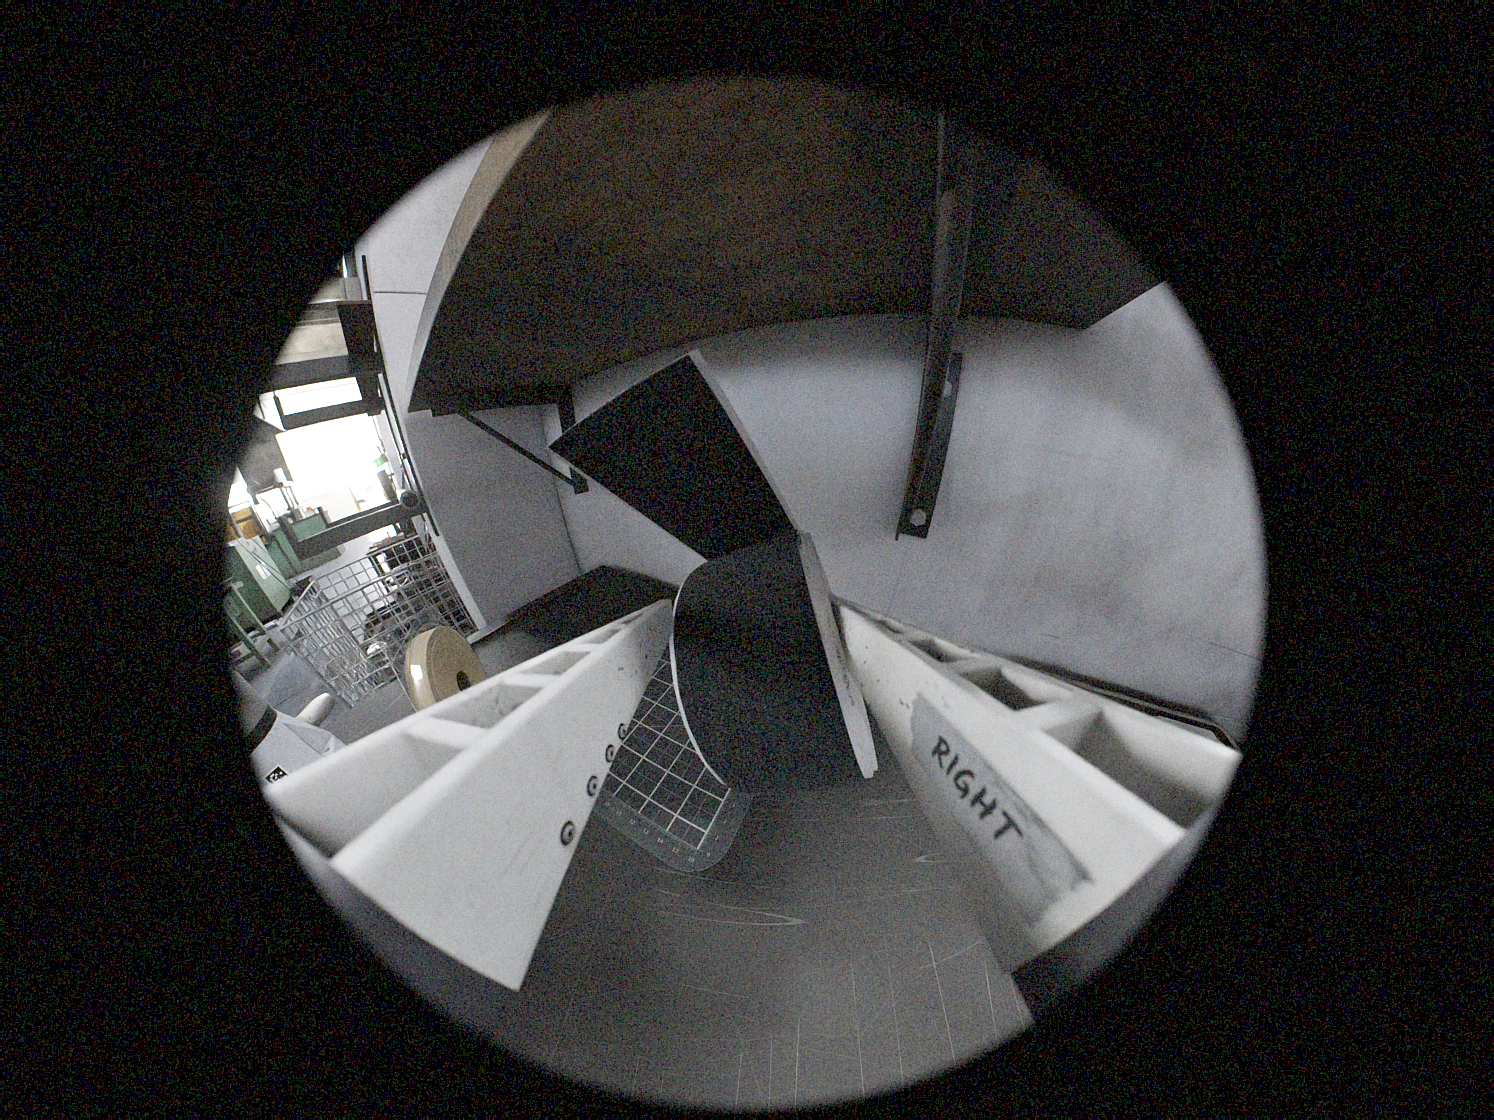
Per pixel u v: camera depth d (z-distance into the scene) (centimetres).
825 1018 7.1
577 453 7.6
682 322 20.3
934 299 6.8
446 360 16.2
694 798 18.2
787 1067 5.3
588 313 15.9
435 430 31.2
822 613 8.0
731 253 10.8
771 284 14.2
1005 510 19.5
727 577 10.3
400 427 29.1
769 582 9.2
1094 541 16.0
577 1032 5.9
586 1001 7.3
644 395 6.5
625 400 6.5
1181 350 6.8
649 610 8.3
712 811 17.4
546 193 5.0
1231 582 9.2
